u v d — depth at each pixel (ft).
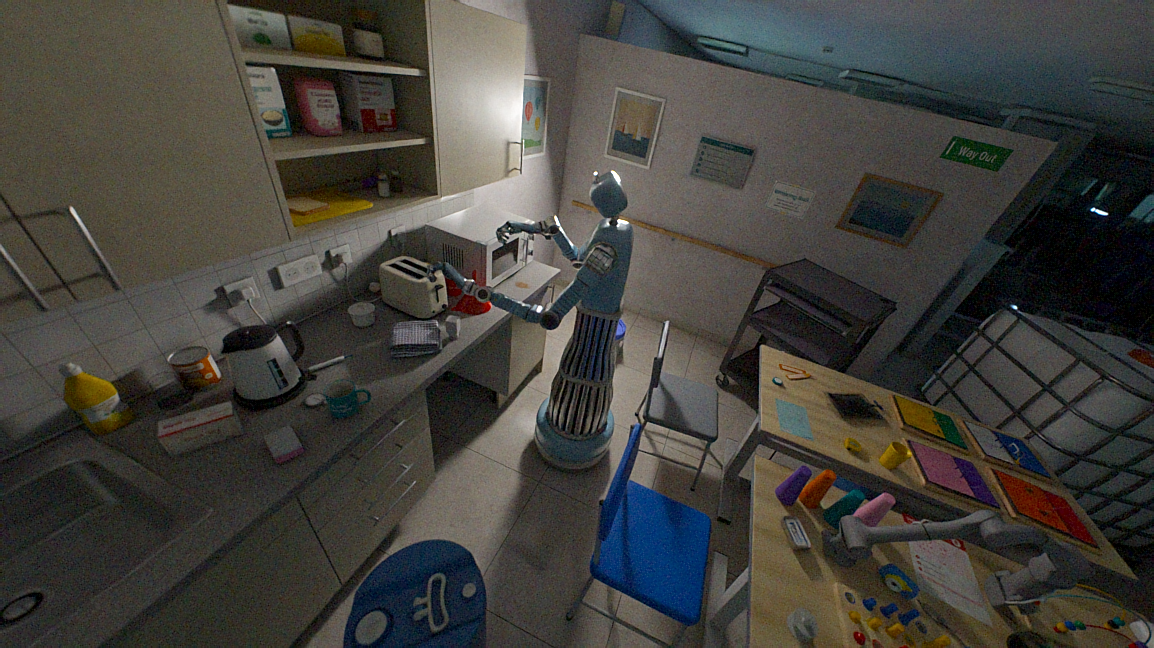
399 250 5.999
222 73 2.615
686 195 9.847
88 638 2.293
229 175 2.848
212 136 2.681
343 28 4.069
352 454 3.910
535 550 5.793
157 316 3.526
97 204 2.299
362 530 4.570
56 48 1.985
